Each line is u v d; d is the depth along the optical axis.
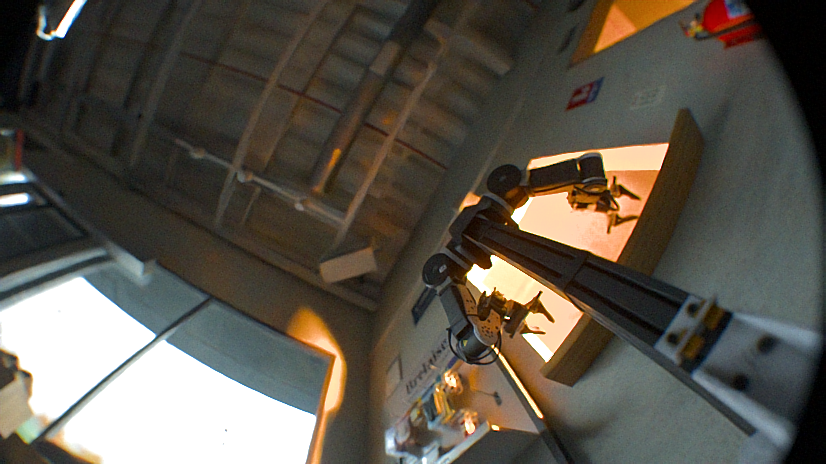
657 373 0.351
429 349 1.386
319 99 3.137
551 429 0.523
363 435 1.650
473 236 0.565
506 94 2.352
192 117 3.013
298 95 2.899
